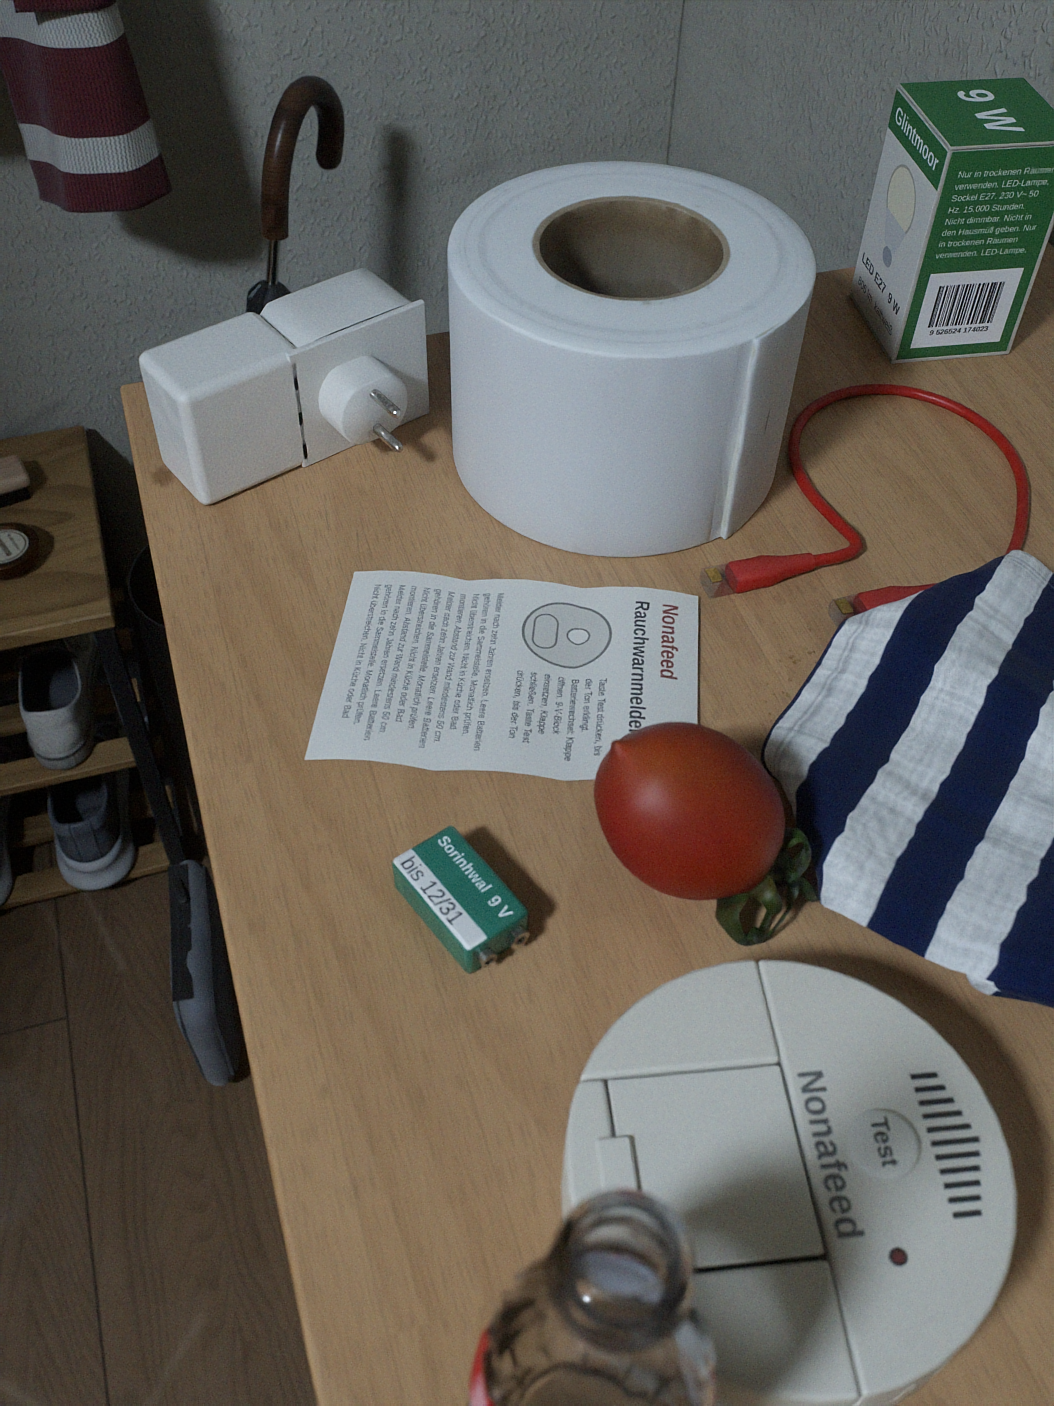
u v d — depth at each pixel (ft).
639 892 1.506
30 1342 4.037
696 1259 1.117
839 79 3.459
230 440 1.866
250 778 1.601
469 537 1.897
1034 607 1.774
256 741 1.639
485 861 1.529
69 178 3.550
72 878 4.955
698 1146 1.182
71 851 4.852
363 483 1.971
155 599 4.466
